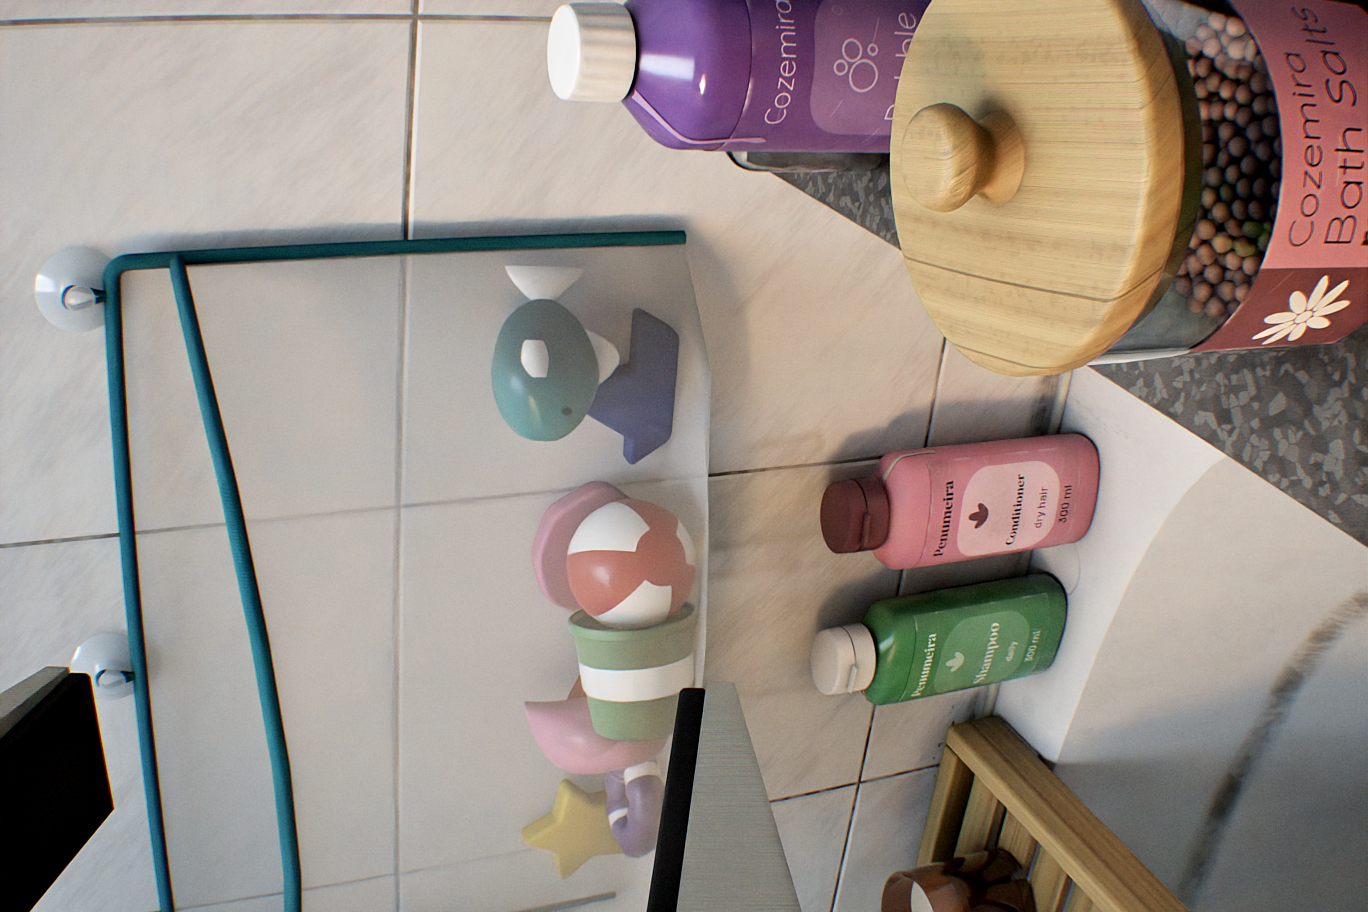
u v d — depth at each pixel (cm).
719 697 10.3
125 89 60.5
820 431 84.4
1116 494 86.7
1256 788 103.6
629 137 71.6
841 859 102.1
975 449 84.9
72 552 68.6
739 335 79.3
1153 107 31.3
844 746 96.8
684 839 8.5
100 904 77.9
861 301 81.6
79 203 61.8
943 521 83.4
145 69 60.5
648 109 47.0
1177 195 31.9
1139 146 31.5
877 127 49.3
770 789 95.7
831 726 95.4
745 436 82.3
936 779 99.7
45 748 10.1
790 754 95.0
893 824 102.6
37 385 64.4
